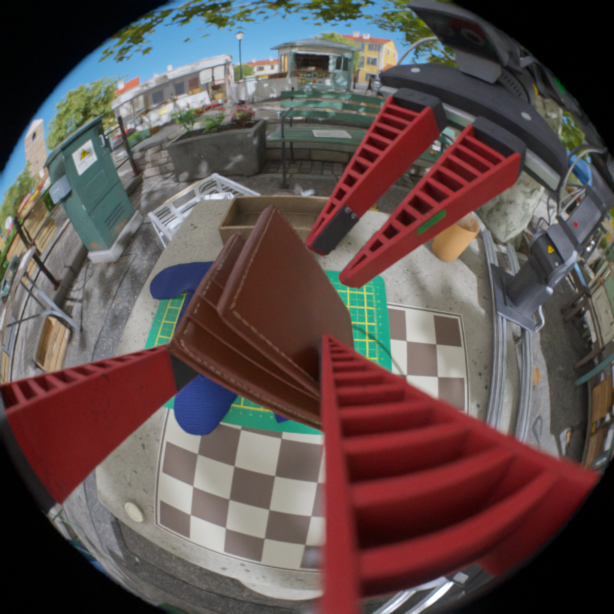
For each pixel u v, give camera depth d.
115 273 1.302
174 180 1.957
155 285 0.349
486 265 0.404
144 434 0.229
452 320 0.333
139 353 0.069
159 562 0.341
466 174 0.071
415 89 0.080
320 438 0.249
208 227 0.426
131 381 0.054
